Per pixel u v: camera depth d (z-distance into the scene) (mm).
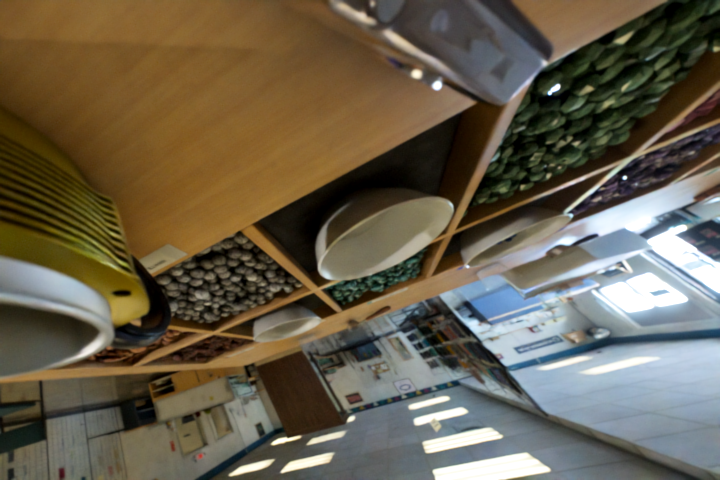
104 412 5401
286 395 3377
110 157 115
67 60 83
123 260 95
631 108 213
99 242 83
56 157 98
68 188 89
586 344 7579
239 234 218
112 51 84
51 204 71
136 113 102
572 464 2607
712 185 481
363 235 304
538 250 561
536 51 81
